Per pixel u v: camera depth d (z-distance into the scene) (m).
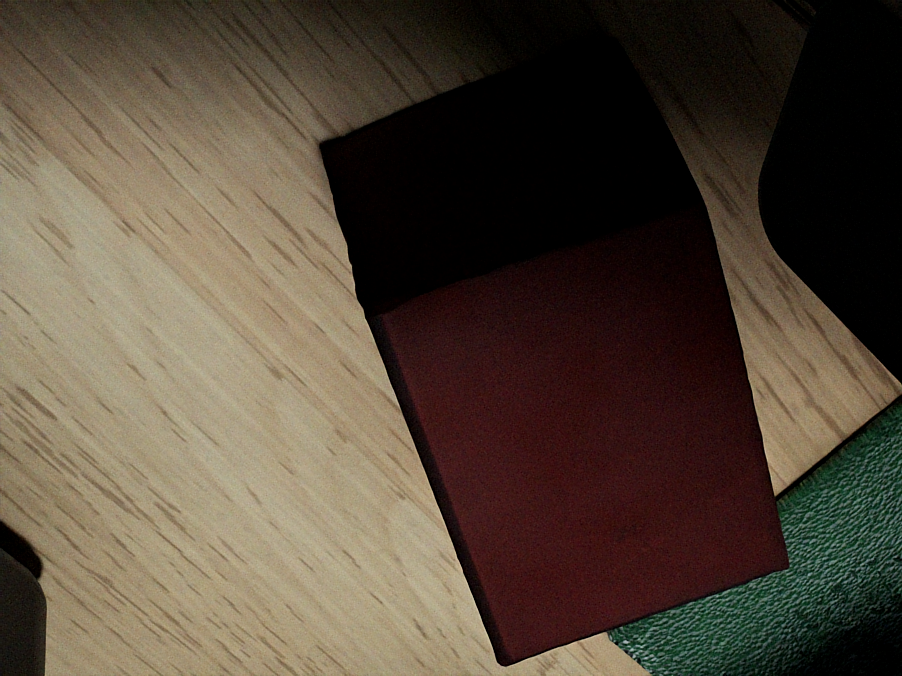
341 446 0.313
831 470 0.331
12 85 0.263
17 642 0.287
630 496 0.263
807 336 0.317
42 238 0.279
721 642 0.354
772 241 0.126
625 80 0.263
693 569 0.274
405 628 0.341
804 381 0.323
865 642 0.363
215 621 0.331
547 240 0.237
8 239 0.278
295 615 0.334
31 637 0.291
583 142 0.253
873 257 0.117
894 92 0.112
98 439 0.303
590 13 0.273
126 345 0.293
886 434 0.329
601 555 0.269
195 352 0.296
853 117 0.116
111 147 0.272
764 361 0.319
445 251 0.242
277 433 0.309
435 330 0.239
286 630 0.336
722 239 0.302
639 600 0.276
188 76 0.267
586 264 0.237
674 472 0.262
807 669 0.363
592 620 0.277
